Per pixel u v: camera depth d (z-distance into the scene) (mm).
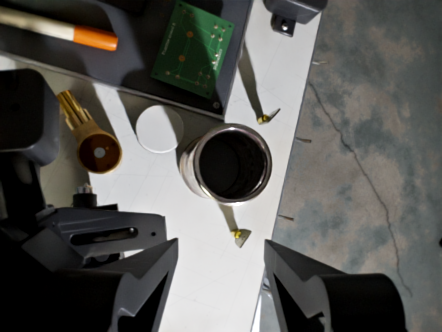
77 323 91
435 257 1440
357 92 1388
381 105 1411
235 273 371
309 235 1313
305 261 134
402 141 1427
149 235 226
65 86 339
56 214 213
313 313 105
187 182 355
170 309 353
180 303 356
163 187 357
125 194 348
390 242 1393
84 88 343
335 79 1367
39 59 328
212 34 356
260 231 379
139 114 355
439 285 1439
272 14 393
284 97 393
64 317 91
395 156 1416
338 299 94
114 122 349
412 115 1443
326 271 123
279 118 390
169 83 343
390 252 1391
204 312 361
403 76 1441
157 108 335
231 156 375
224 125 286
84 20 338
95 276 97
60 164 335
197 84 350
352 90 1383
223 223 370
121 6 339
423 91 1461
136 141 353
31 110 183
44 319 91
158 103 359
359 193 1370
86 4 339
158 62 342
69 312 92
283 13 386
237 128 288
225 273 368
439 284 1439
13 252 150
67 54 333
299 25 401
